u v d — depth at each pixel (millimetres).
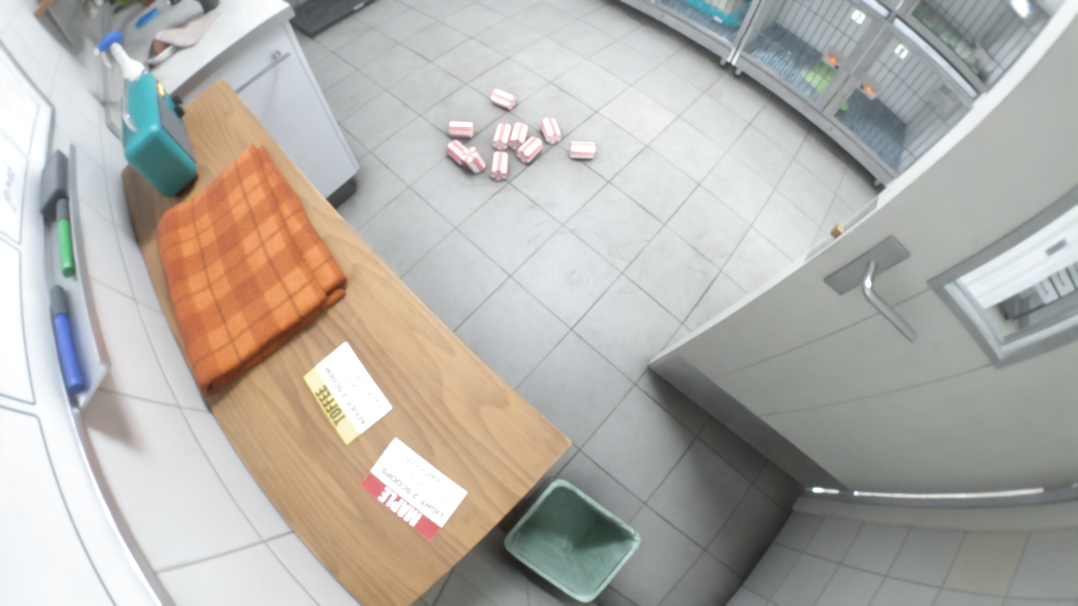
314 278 465
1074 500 205
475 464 420
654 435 1322
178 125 511
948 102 1135
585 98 1894
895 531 701
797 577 908
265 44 852
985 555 371
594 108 1870
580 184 1691
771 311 708
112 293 344
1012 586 242
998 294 864
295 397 431
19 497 70
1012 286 795
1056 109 137
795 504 1215
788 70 1865
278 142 1130
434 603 474
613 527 1042
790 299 645
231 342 425
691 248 1605
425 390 448
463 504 402
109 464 188
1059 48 101
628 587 1114
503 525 1186
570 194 1669
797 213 1717
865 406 677
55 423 142
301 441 412
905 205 363
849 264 489
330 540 371
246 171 523
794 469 1189
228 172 527
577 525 1192
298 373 443
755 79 2083
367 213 1591
